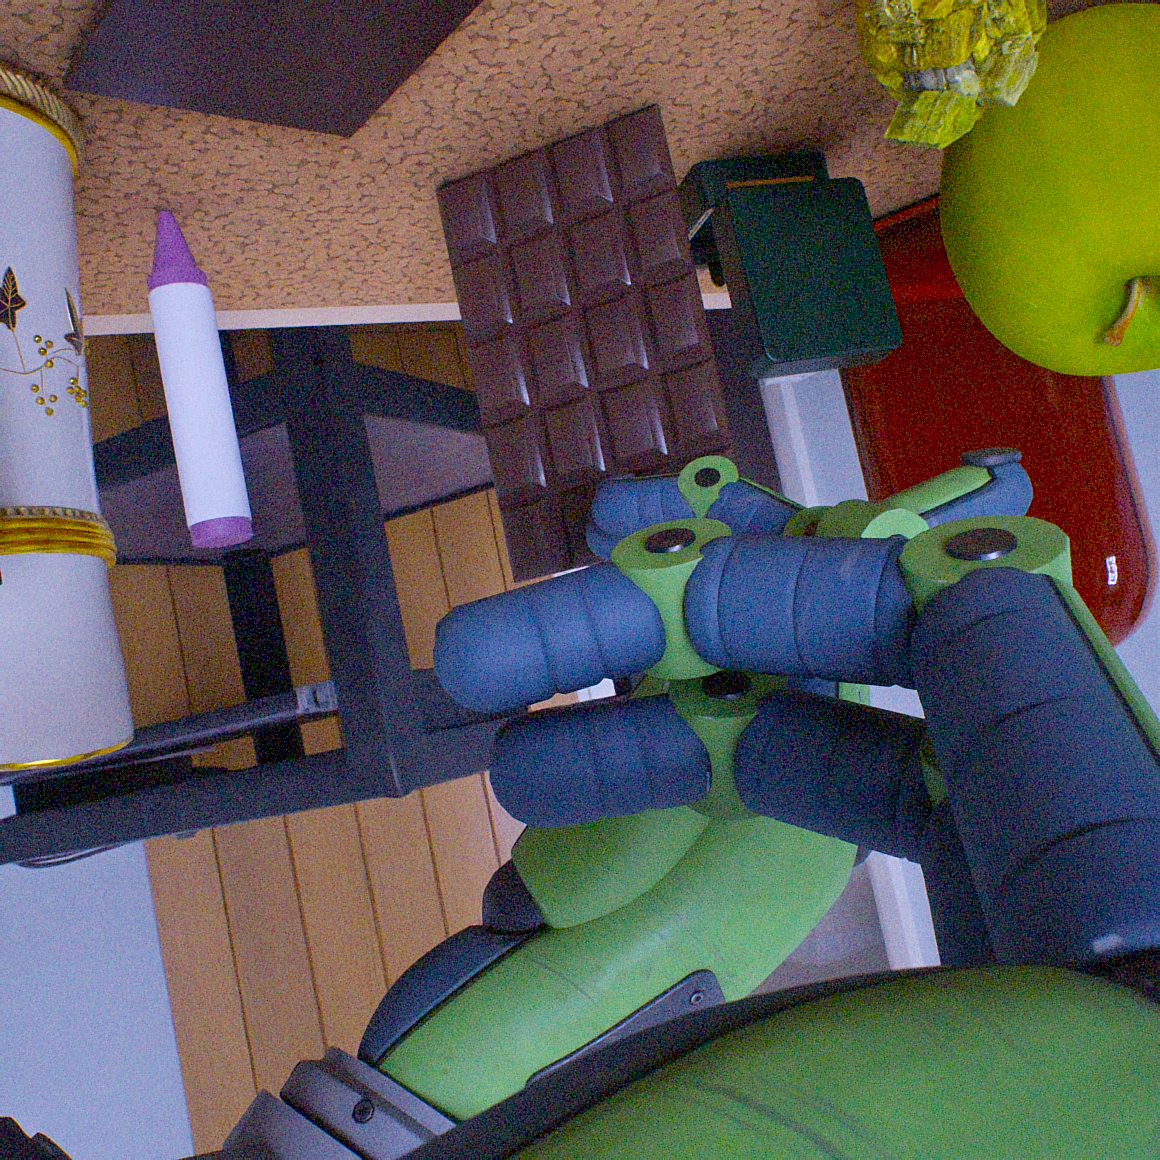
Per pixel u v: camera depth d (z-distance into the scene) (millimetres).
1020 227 306
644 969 211
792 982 5078
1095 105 296
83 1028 2038
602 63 301
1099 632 102
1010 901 78
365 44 262
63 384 256
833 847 224
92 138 288
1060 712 88
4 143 251
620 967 210
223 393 324
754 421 2057
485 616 136
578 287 333
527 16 274
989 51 272
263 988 2014
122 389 2088
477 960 214
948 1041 52
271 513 1615
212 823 1214
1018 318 321
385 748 1103
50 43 249
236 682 2085
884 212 444
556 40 286
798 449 1614
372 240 378
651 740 137
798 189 357
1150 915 68
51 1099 2001
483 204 344
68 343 261
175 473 1312
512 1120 52
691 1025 56
